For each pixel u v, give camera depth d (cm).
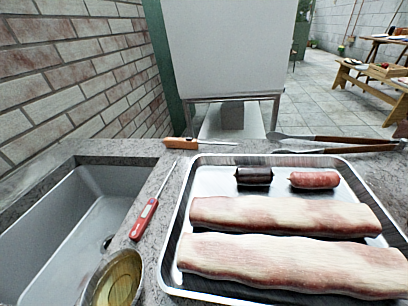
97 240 52.1
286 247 21.9
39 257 46.4
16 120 53.4
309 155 37.6
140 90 120.1
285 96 306.1
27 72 56.1
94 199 64.0
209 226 27.8
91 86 80.2
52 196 49.5
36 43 58.5
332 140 43.6
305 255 20.9
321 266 19.9
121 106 100.9
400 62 308.2
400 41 211.4
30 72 56.9
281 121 236.7
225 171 40.7
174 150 50.7
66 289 42.6
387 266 19.4
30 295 42.5
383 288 18.0
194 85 132.1
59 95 66.0
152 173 43.6
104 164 55.5
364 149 39.1
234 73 121.6
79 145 60.2
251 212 26.3
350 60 273.6
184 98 140.7
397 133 50.7
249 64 116.4
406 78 180.9
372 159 38.5
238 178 34.3
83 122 76.5
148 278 25.0
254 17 101.1
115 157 52.5
